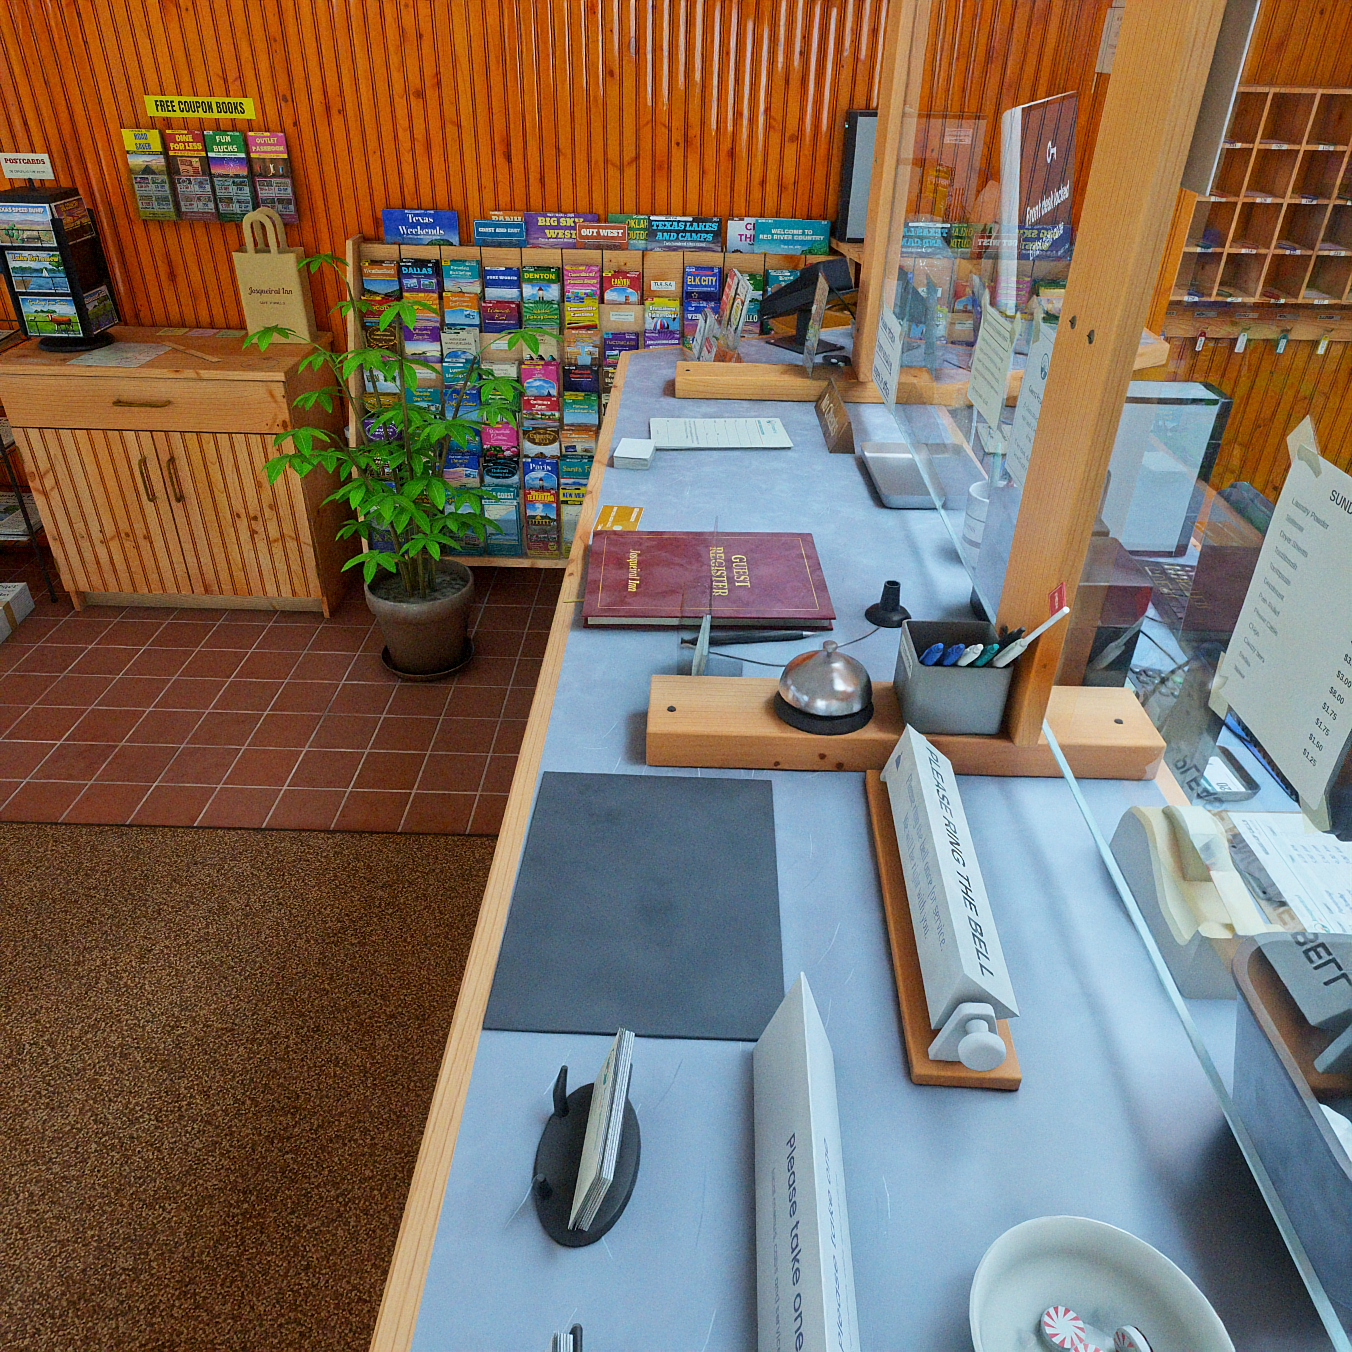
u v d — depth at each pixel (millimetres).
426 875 2272
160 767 2589
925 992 646
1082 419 713
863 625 1087
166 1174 1680
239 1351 1460
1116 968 698
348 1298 1523
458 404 2652
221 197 2955
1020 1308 501
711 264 3002
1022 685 825
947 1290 518
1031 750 857
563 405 3039
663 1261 527
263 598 3255
